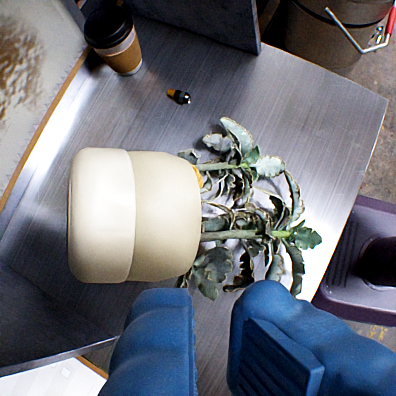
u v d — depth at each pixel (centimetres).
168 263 32.3
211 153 45.8
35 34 39.5
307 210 43.0
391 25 94.9
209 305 42.4
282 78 46.5
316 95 45.5
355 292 104.1
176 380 6.2
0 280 39.6
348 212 42.2
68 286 45.0
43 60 42.1
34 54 40.5
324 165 43.7
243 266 38.9
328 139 44.2
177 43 49.5
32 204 47.9
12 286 40.1
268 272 39.8
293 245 38.6
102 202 28.9
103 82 49.9
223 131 46.2
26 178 47.5
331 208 42.6
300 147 44.5
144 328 8.5
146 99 48.4
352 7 81.6
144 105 48.3
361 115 44.2
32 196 48.1
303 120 45.1
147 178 31.5
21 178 46.4
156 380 6.2
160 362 6.8
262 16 133.9
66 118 49.6
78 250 29.1
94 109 49.2
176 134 46.9
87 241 28.7
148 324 8.7
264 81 46.8
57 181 48.0
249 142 42.7
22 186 47.4
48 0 37.2
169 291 10.8
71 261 31.1
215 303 42.4
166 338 8.0
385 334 117.7
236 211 44.1
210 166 40.4
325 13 88.5
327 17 89.7
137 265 31.6
